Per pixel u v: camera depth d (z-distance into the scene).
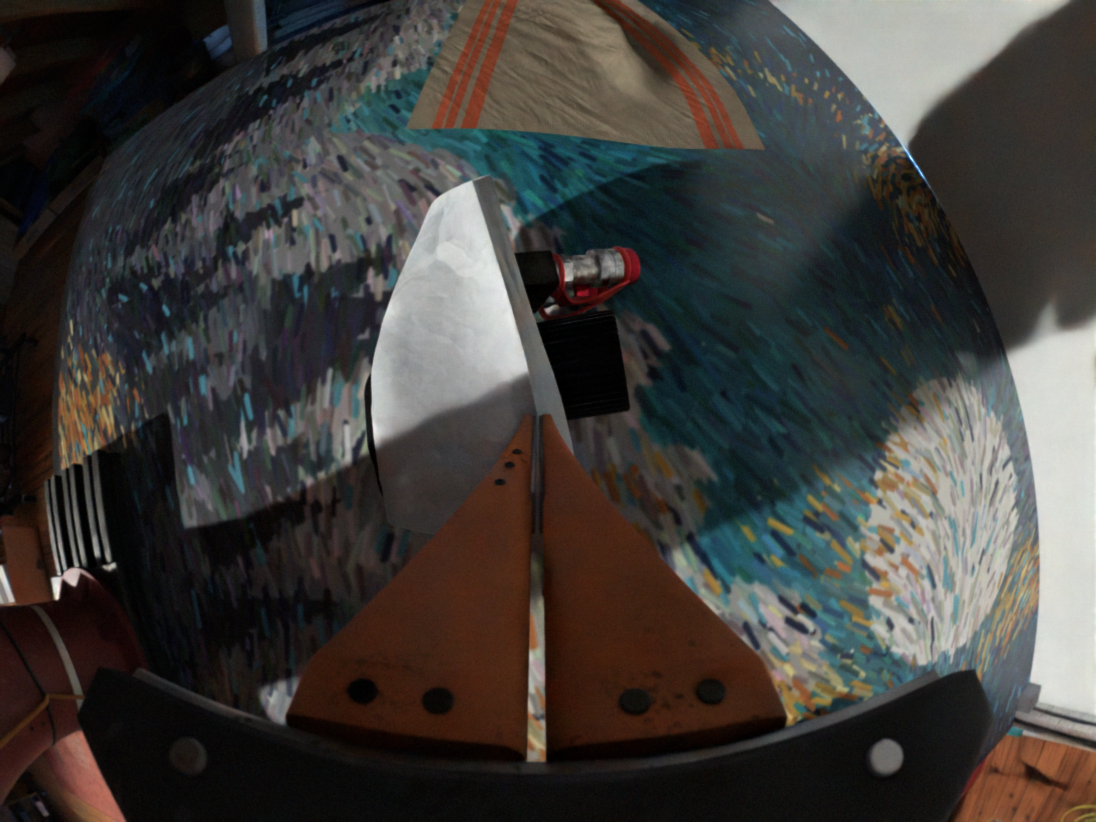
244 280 0.376
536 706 0.306
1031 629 0.279
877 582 0.315
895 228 0.382
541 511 0.111
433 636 0.062
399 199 0.387
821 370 0.352
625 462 0.340
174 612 0.316
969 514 0.321
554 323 0.270
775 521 0.329
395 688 0.052
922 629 0.301
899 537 0.321
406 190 0.388
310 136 0.410
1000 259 0.319
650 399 0.349
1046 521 0.292
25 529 0.903
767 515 0.330
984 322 0.362
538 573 0.326
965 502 0.323
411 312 0.265
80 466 0.315
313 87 0.429
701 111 0.406
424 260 0.274
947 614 0.301
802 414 0.345
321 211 0.387
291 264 0.377
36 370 1.132
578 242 0.374
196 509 0.336
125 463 0.344
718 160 0.393
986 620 0.294
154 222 0.400
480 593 0.073
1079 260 0.177
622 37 0.394
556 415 0.201
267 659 0.311
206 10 1.275
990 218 0.311
